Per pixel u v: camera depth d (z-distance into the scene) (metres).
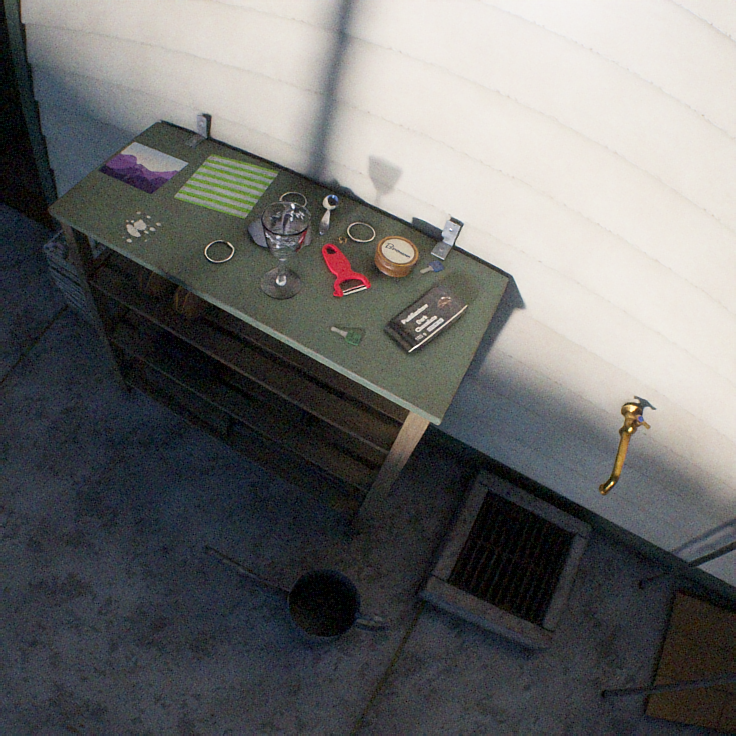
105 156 1.421
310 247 1.052
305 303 0.982
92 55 1.120
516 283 1.119
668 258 0.875
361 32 0.826
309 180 1.172
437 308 1.008
